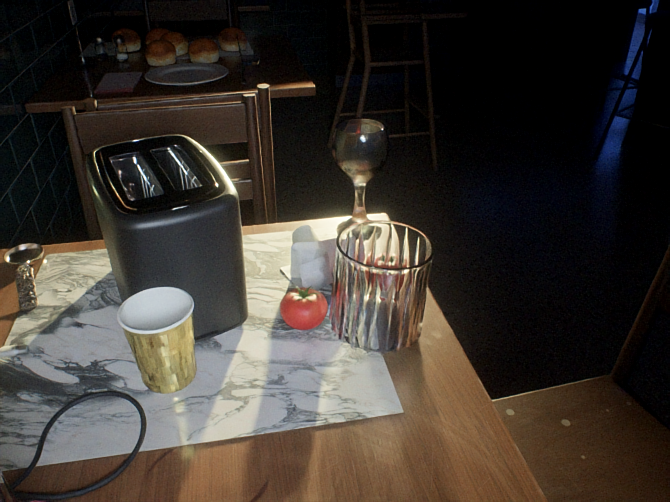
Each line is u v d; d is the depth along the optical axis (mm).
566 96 4139
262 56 1977
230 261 649
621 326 1883
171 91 1611
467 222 2501
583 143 3324
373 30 4114
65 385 623
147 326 628
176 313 631
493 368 1716
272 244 882
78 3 2215
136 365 651
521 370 1708
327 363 654
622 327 1878
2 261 844
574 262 2221
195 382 628
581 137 3410
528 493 509
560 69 4819
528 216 2548
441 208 2616
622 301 2001
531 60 4887
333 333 699
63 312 736
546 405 981
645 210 2596
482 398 608
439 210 2599
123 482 520
